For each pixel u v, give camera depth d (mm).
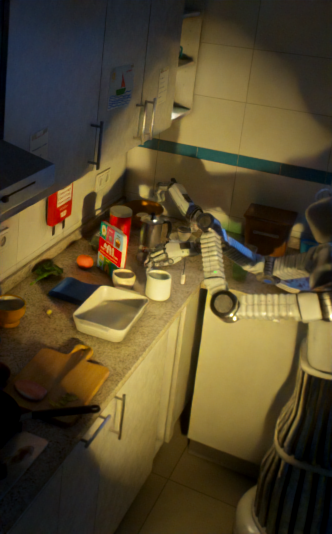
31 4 1888
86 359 2322
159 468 3170
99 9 2266
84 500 2269
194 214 2475
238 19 3259
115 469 2509
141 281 2913
